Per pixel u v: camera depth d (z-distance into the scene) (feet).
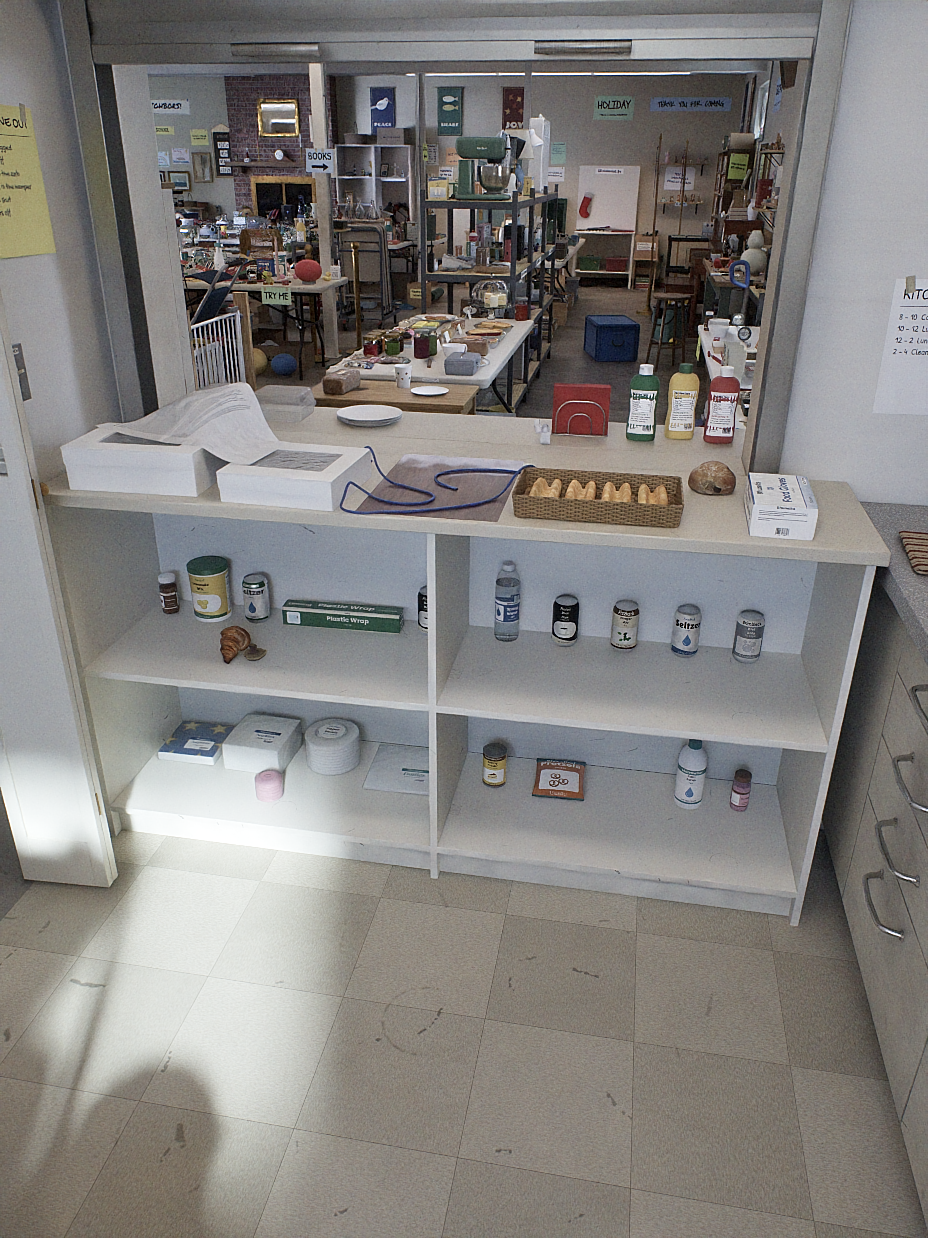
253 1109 5.697
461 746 8.219
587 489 6.360
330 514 6.214
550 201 44.846
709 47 5.703
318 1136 5.542
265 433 7.323
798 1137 5.568
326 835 7.563
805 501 5.860
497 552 7.713
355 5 5.990
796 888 7.017
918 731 5.364
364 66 35.485
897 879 5.520
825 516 6.253
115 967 6.691
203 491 6.586
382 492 6.610
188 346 16.904
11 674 6.579
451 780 7.831
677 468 7.221
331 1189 5.257
